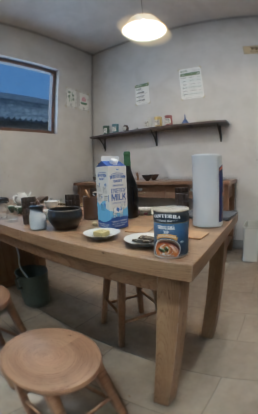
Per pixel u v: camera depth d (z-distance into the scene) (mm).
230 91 2385
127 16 2360
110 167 848
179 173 2864
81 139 3375
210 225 813
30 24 2220
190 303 1503
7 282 1731
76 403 641
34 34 2454
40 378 404
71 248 709
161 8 2165
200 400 627
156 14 2310
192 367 861
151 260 555
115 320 1355
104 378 529
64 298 1636
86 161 3478
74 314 1416
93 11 2190
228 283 1723
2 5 1630
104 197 873
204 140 2645
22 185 2580
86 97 3413
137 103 3085
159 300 604
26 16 2014
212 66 2451
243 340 985
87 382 420
